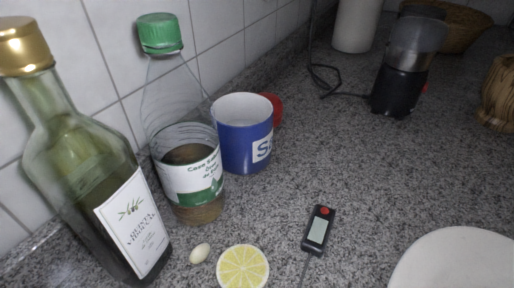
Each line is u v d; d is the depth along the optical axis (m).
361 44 0.781
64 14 0.245
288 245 0.344
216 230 0.360
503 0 0.960
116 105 0.324
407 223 0.368
